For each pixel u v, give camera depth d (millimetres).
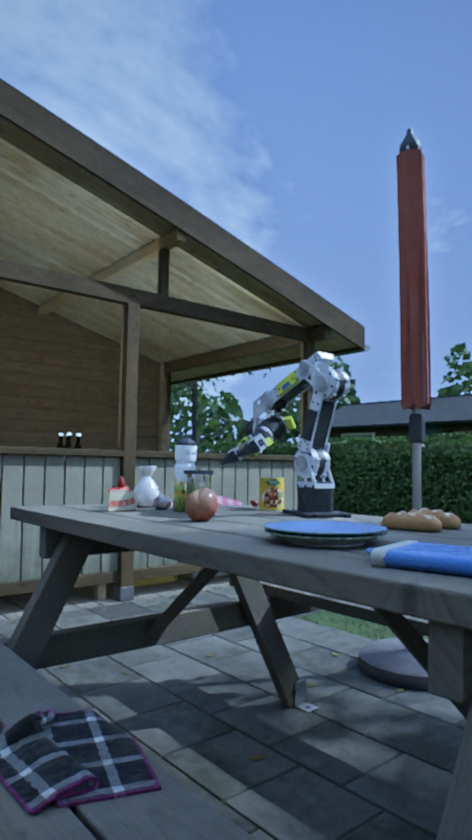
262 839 1302
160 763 1651
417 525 1196
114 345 6394
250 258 4235
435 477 8655
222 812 1408
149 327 5773
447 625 642
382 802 1453
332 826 1353
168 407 6805
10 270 3322
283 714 2001
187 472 1576
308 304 4608
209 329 5475
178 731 1860
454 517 1247
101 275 4742
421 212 2556
